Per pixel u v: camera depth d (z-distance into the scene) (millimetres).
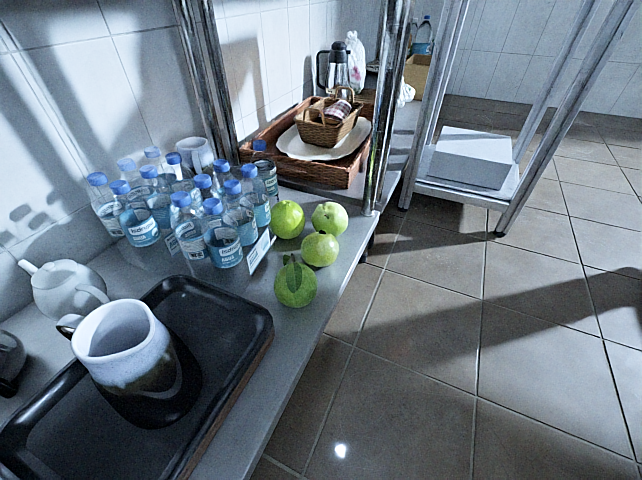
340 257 732
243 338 532
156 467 394
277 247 757
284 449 606
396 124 1375
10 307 625
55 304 542
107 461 398
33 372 518
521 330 811
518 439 621
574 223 1160
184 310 575
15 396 489
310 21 1368
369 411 659
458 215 1194
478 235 1104
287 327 587
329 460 593
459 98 2309
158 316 565
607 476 576
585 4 885
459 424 641
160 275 685
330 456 598
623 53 1860
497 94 2256
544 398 681
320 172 958
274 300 635
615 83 1957
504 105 2192
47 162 611
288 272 556
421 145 1006
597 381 711
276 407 479
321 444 613
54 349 550
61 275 544
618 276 958
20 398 487
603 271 974
